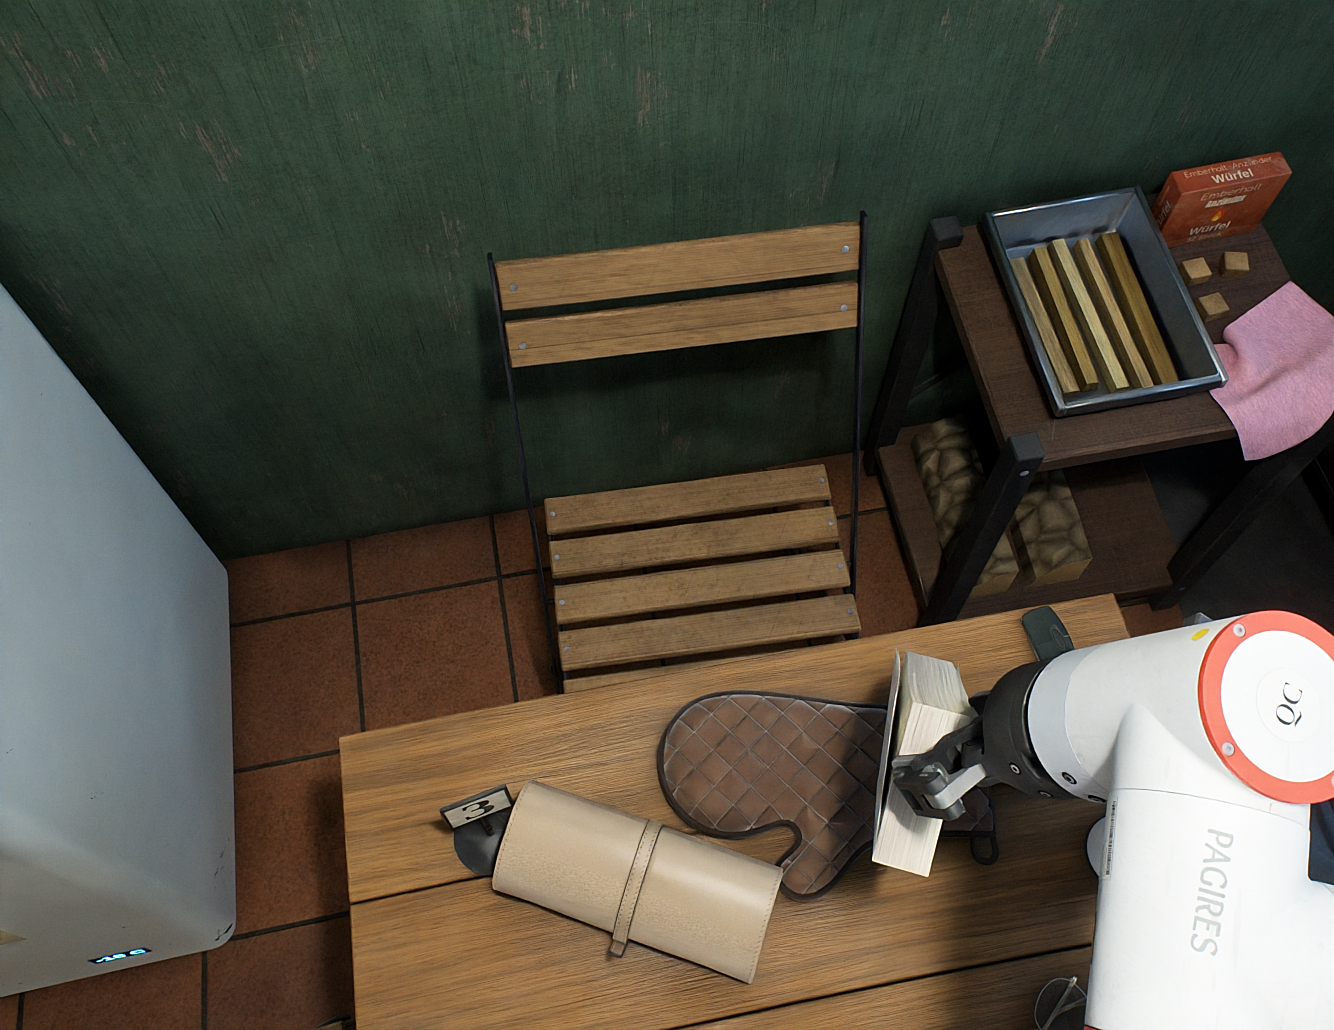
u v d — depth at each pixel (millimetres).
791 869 1078
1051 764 639
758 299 1359
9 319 1348
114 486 1563
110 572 1500
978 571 1724
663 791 1134
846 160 1498
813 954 1072
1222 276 1576
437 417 1812
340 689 1965
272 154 1320
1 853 1199
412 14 1202
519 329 1344
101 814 1361
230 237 1415
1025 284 1555
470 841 1107
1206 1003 503
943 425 1988
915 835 815
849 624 1530
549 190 1443
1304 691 535
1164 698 546
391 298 1558
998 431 1494
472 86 1290
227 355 1597
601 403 1863
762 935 1010
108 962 1679
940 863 1107
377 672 1978
